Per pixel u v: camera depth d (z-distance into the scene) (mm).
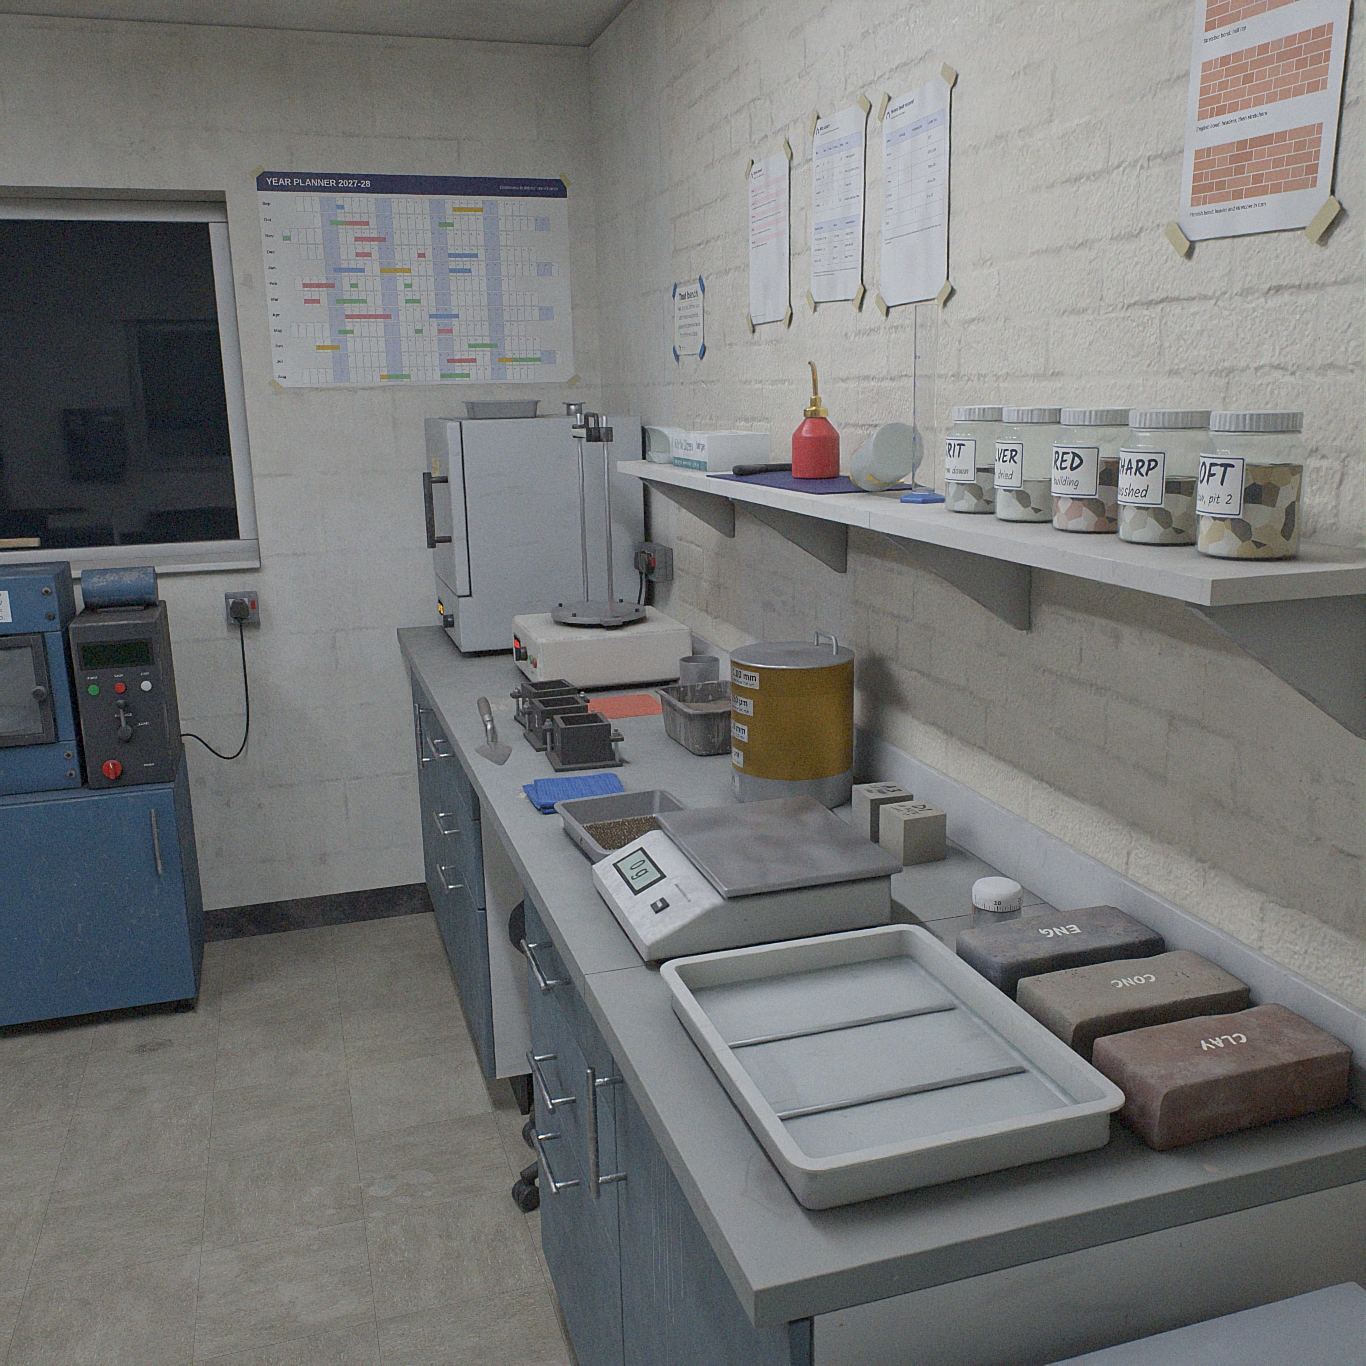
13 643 3121
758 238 2522
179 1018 3365
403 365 3654
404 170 3550
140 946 3290
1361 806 1209
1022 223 1658
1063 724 1669
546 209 3683
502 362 3734
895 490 1886
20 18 3210
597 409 3848
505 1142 2783
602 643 2908
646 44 3116
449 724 2688
